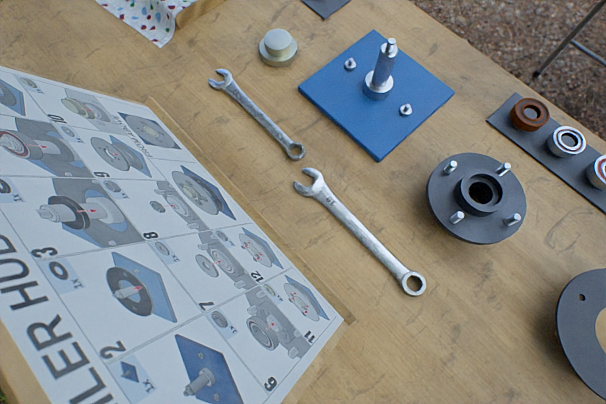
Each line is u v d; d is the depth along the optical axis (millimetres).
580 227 487
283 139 522
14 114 307
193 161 483
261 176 509
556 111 554
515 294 454
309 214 489
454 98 561
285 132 535
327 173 512
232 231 405
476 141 533
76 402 172
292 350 312
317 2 626
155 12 600
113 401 183
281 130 528
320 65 581
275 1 631
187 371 226
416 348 430
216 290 306
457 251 473
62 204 264
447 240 478
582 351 399
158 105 520
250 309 317
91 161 329
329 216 488
